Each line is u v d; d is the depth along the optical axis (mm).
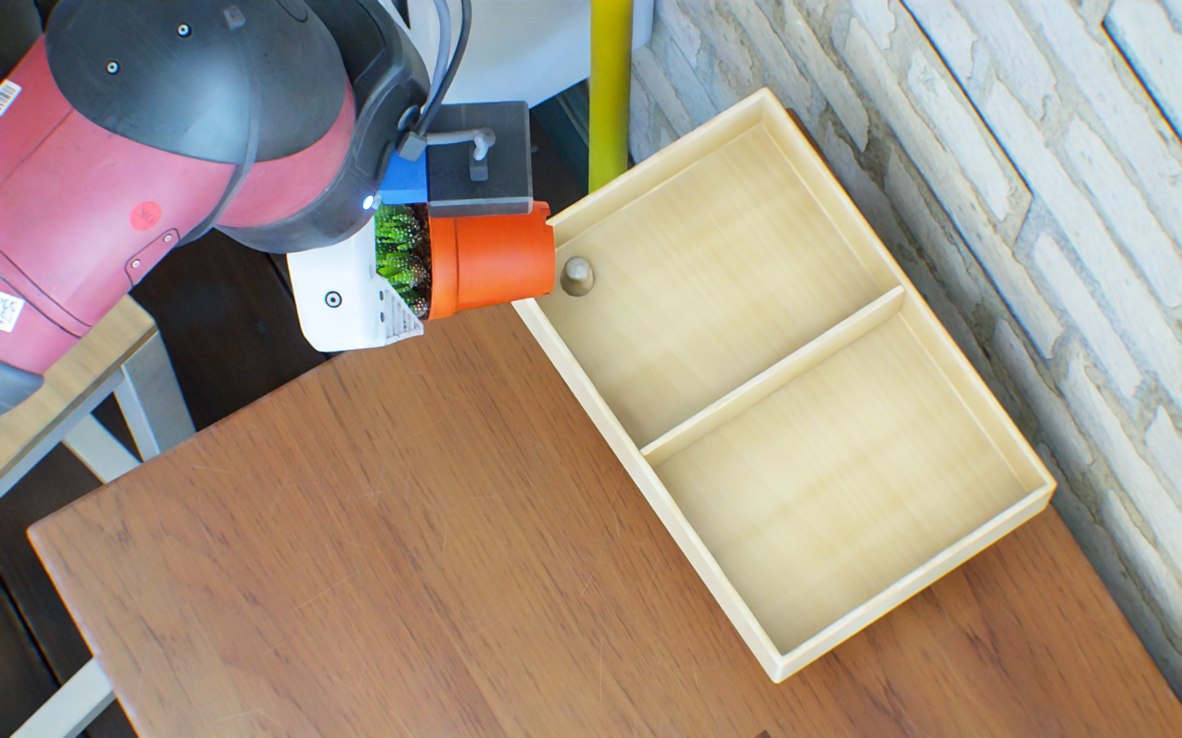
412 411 1833
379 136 1327
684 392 1775
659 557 1808
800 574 1745
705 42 2144
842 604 1740
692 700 1784
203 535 1812
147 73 1186
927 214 1874
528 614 1798
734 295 1791
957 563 1741
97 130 1194
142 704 1784
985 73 1671
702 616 1798
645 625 1796
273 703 1784
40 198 1196
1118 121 1518
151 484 1821
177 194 1210
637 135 2466
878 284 1792
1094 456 1824
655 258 1797
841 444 1766
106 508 1817
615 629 1796
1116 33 1477
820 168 1772
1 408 1228
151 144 1193
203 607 1800
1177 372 1629
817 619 1737
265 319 2630
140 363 1946
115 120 1190
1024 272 1778
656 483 1720
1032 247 1746
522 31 2095
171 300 2635
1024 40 1582
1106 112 1527
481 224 1509
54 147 1196
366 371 1840
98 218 1201
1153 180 1516
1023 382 1873
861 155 1947
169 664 1790
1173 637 1868
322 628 1796
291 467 1823
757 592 1742
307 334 1397
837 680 1787
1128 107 1497
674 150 1776
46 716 2399
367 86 1304
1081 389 1780
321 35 1252
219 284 2639
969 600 1800
